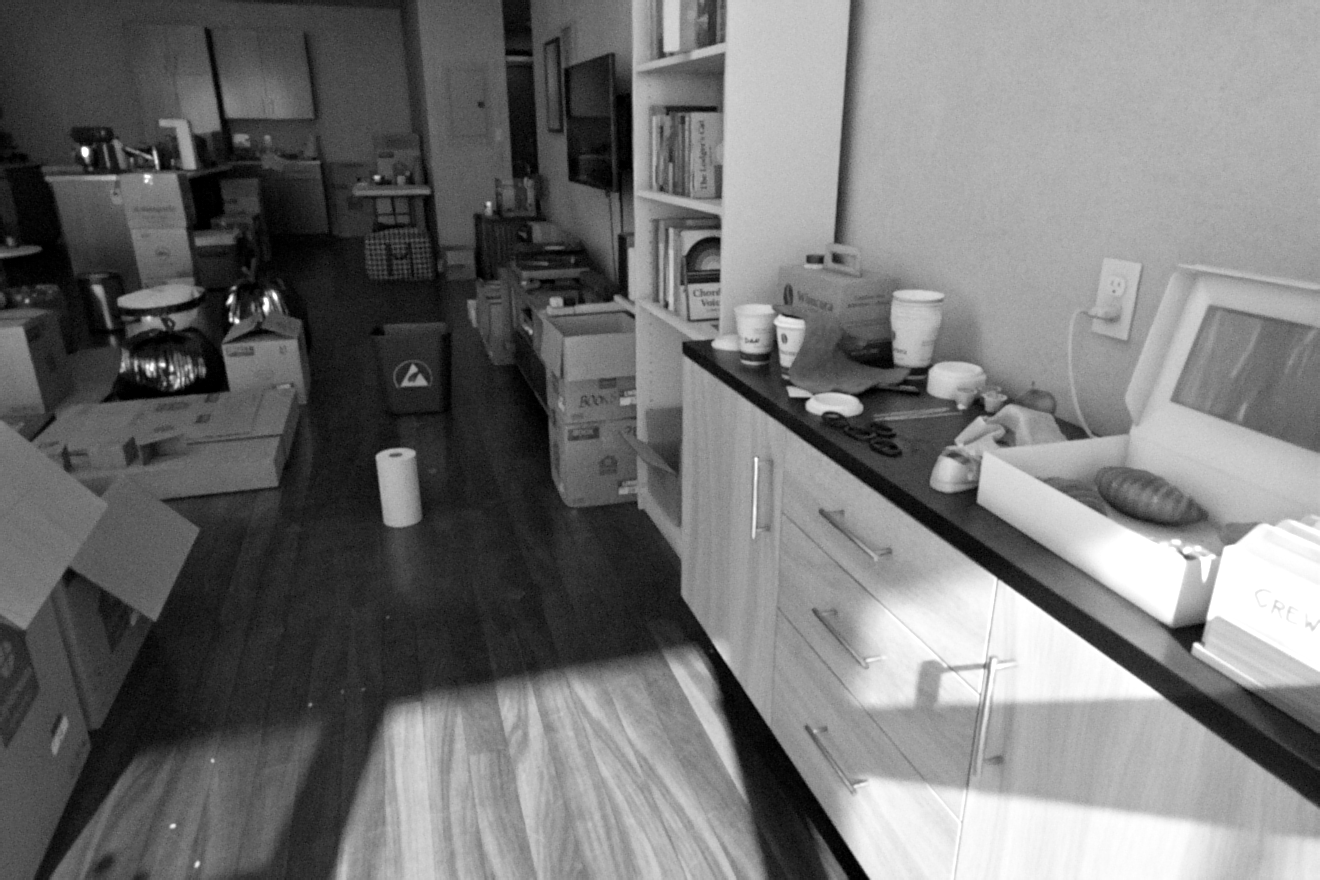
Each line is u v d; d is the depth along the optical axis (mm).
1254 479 944
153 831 1585
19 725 1492
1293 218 1033
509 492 3058
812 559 1391
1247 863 692
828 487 1311
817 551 1370
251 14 9701
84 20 9274
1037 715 911
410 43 8809
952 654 1047
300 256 8916
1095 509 947
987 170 1536
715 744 1797
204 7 9551
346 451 3459
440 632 2204
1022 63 1429
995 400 1401
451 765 1742
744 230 1940
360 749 1789
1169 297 1041
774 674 1596
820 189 1964
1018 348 1506
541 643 2154
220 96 9581
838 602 1319
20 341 3769
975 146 1560
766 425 1511
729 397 1668
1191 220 1161
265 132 10111
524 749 1786
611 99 3326
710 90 2532
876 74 1839
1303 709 672
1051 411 1320
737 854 1525
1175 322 1056
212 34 9376
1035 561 925
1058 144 1371
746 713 1893
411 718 1882
